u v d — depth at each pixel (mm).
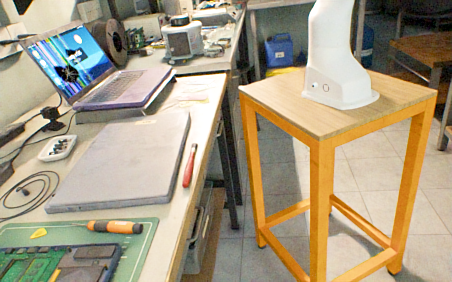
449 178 1675
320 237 913
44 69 919
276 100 955
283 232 1502
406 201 1053
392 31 4263
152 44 1679
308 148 2089
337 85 858
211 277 1061
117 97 977
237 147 1586
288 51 2762
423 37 2372
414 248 1336
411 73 2532
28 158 837
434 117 2224
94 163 721
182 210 585
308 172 1870
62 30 1044
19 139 947
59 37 1022
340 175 1809
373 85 959
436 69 1943
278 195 1730
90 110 956
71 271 473
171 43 1394
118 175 666
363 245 1382
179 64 1350
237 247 1460
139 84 1057
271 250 1421
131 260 497
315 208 868
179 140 763
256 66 2560
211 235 1221
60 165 784
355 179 1763
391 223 1466
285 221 1560
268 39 2758
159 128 833
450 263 1257
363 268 1133
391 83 955
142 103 926
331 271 1293
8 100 1076
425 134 934
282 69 2707
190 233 718
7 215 639
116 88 1052
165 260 492
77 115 974
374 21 4876
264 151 2125
